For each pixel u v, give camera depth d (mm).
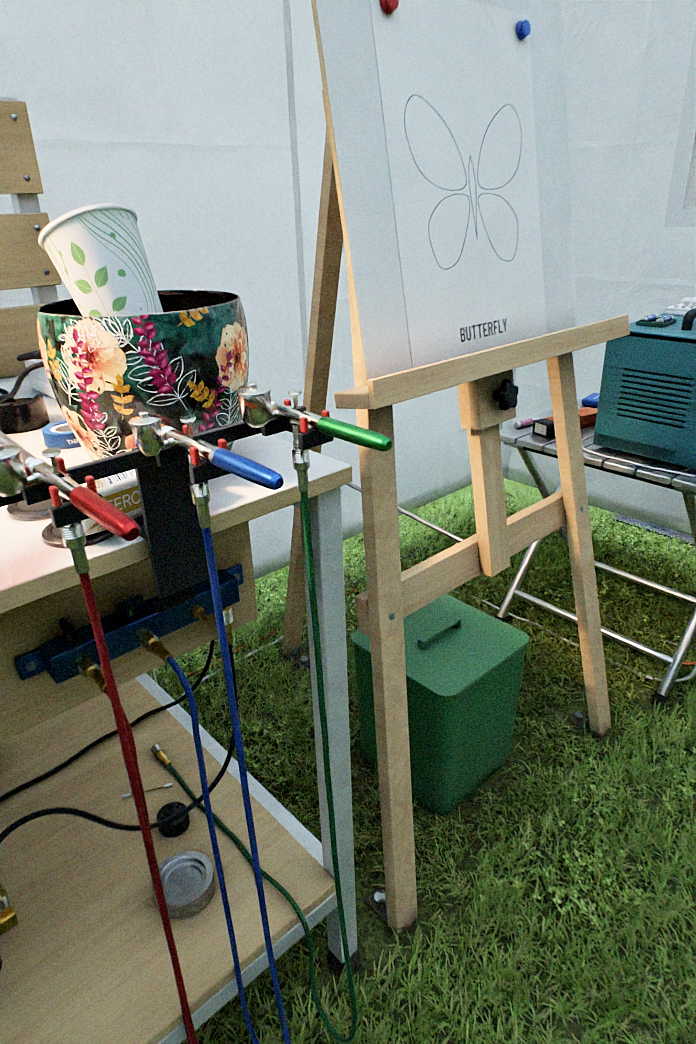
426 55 779
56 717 1148
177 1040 730
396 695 907
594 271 1870
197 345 542
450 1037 868
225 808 963
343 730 767
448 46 800
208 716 1416
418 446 2040
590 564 1208
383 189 764
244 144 1375
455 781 1153
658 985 908
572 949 947
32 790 1005
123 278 518
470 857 1104
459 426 2146
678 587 1813
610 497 2043
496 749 1227
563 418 1090
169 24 1211
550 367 1069
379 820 1175
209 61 1278
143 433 436
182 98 1265
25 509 547
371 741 1254
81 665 600
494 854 1103
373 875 1080
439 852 1114
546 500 1148
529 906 1010
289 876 863
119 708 469
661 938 974
